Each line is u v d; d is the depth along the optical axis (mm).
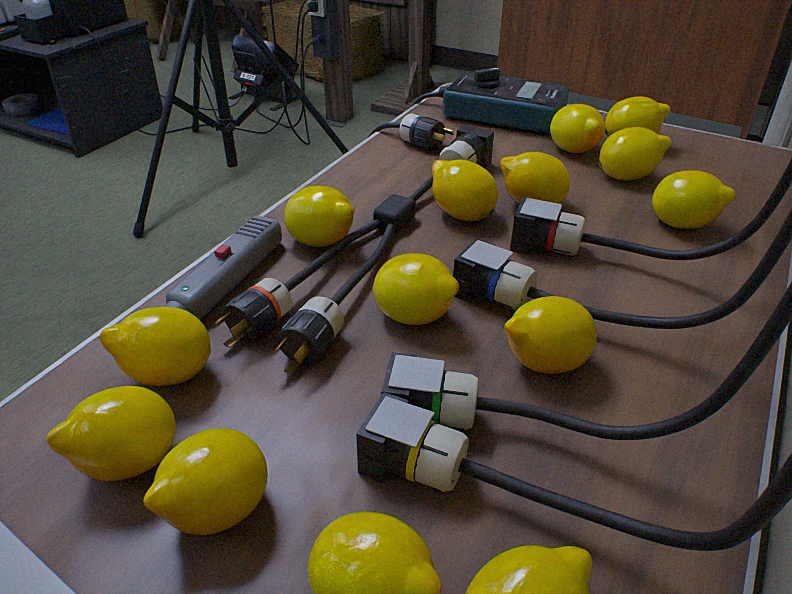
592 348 505
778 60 2725
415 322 552
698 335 565
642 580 389
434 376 465
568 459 461
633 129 758
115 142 2751
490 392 512
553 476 449
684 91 2282
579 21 2340
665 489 440
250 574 393
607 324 576
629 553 403
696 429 482
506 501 433
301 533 415
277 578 391
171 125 2887
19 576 387
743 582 387
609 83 2402
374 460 433
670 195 672
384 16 3435
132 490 440
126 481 445
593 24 2321
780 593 355
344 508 429
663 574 392
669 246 675
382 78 3349
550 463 458
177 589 385
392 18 3419
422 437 425
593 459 460
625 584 387
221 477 382
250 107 2317
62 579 389
